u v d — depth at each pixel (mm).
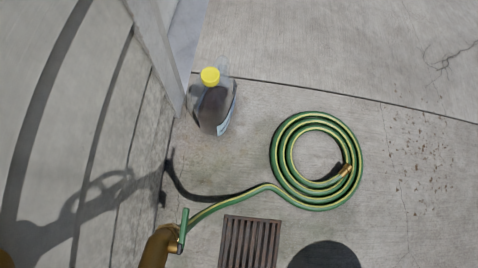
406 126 760
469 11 1018
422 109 786
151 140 501
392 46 865
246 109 752
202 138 720
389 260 626
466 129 772
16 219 161
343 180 678
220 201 624
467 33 949
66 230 227
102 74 277
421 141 746
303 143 727
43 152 194
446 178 709
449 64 866
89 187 286
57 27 179
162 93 533
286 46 830
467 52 904
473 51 912
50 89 196
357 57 834
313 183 670
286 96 771
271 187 666
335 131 735
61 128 217
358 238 646
